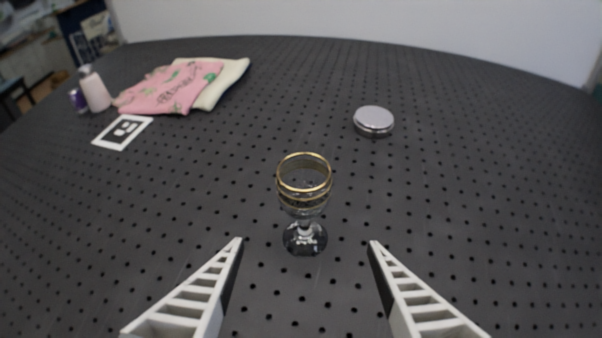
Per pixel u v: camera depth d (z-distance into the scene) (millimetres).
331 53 653
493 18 554
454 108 455
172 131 445
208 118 465
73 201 338
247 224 303
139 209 324
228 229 299
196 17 808
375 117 401
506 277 225
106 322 217
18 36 2959
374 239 279
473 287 225
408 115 441
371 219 297
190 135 432
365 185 334
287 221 303
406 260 257
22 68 2978
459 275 237
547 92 517
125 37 927
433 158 362
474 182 329
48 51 2602
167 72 582
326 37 751
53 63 2740
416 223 288
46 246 280
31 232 296
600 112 457
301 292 243
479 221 280
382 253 136
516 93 504
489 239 261
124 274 258
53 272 253
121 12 844
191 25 834
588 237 233
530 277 219
